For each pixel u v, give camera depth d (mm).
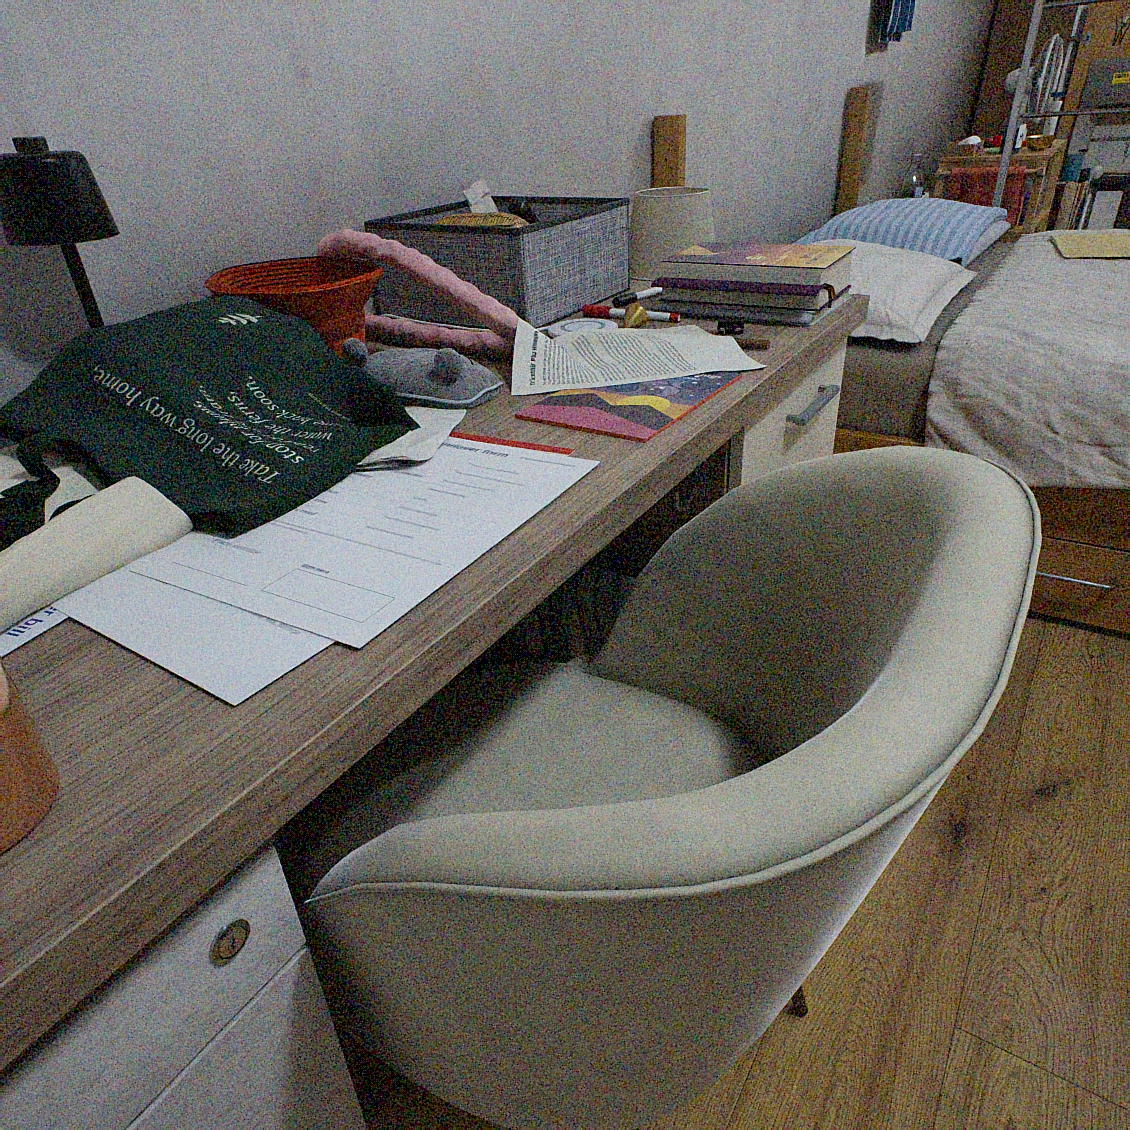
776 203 2460
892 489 653
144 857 355
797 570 744
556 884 347
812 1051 1035
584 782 789
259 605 520
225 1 925
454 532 595
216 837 376
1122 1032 1042
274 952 457
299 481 661
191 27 900
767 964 396
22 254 812
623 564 1091
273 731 420
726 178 2125
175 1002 406
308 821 775
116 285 892
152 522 595
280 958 463
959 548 497
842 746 358
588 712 871
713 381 857
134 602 533
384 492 662
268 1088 481
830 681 705
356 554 573
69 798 388
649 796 765
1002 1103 977
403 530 602
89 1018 367
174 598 535
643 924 342
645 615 872
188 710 439
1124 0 4132
